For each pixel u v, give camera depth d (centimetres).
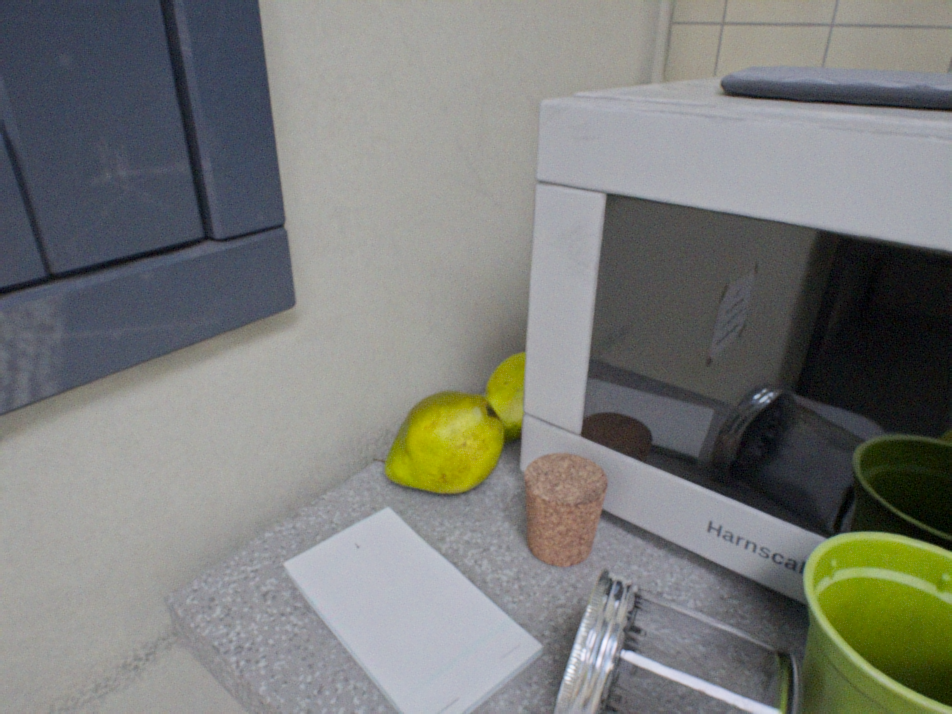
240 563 38.2
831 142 25.4
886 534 28.7
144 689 39.1
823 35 56.6
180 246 32.3
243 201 32.9
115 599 35.6
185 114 30.1
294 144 36.0
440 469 40.7
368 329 45.4
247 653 32.7
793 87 31.1
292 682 31.2
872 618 29.7
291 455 43.1
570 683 25.4
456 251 50.7
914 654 29.1
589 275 34.9
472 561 38.6
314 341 41.7
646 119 29.8
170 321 31.7
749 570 35.3
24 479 29.7
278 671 31.8
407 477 42.6
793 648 33.2
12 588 30.8
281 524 41.3
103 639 35.7
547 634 33.9
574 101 32.2
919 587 28.4
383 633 33.1
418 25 40.5
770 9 58.4
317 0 34.3
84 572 33.6
